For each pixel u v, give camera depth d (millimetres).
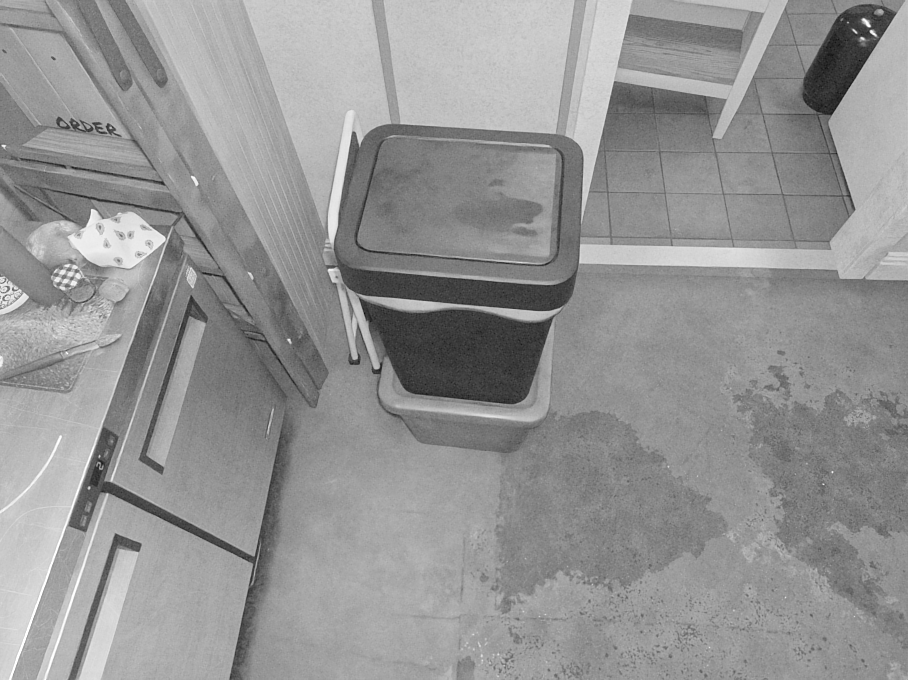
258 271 1389
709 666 1512
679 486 1723
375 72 1452
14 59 1095
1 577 837
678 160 2304
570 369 1908
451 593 1612
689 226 2155
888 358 1886
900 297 1987
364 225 1005
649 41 2241
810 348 1912
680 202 2208
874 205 1860
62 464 910
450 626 1575
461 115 1548
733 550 1638
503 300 989
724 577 1607
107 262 1058
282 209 1548
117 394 973
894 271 1979
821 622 1549
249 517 1544
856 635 1533
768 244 2106
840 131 2225
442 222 1002
